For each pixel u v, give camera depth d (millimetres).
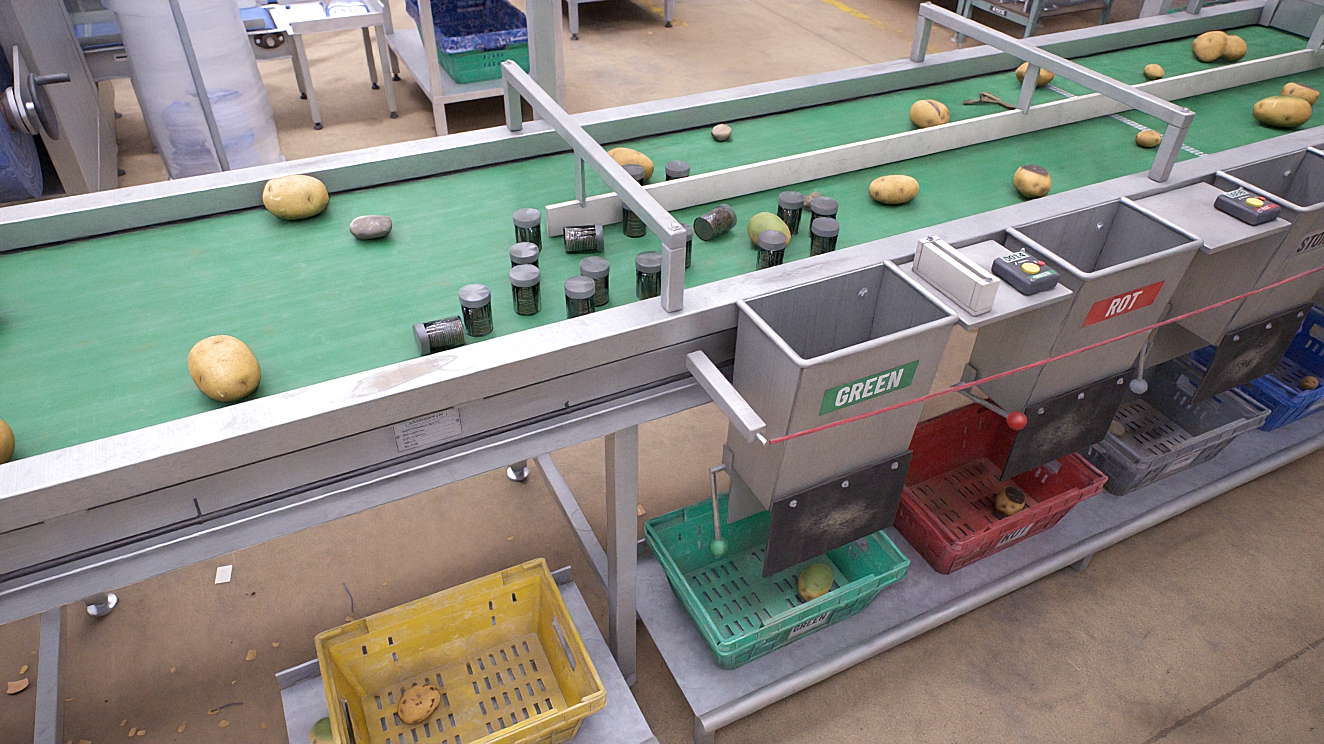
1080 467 1822
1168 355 1873
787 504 1314
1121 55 2243
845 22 5109
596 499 2124
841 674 1767
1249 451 2079
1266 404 2093
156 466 975
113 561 1082
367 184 1577
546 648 1584
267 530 1126
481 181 1613
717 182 1545
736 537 1767
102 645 1780
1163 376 2151
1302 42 2353
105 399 1116
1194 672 1792
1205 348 2170
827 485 1334
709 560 1758
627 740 1480
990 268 1344
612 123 1730
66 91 2649
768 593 1712
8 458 999
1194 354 2224
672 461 2232
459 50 3491
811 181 1646
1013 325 1459
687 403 1341
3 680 1715
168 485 996
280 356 1193
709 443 2288
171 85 2868
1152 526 2100
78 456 966
